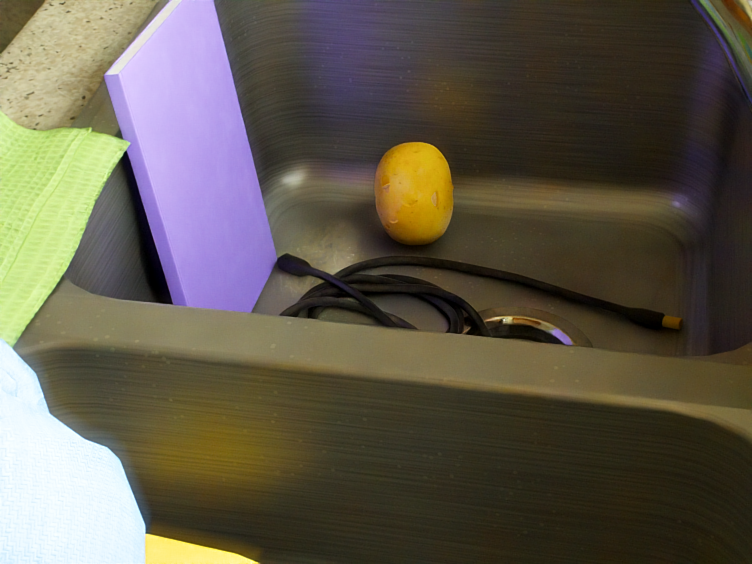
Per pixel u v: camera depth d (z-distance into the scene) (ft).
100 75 2.917
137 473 2.372
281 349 2.180
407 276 3.318
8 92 2.869
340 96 3.521
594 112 3.404
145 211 2.739
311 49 3.460
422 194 3.314
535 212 3.532
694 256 3.339
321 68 3.486
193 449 2.308
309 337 2.201
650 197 3.495
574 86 3.374
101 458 0.897
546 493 2.204
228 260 3.085
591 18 3.265
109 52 2.996
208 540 2.440
